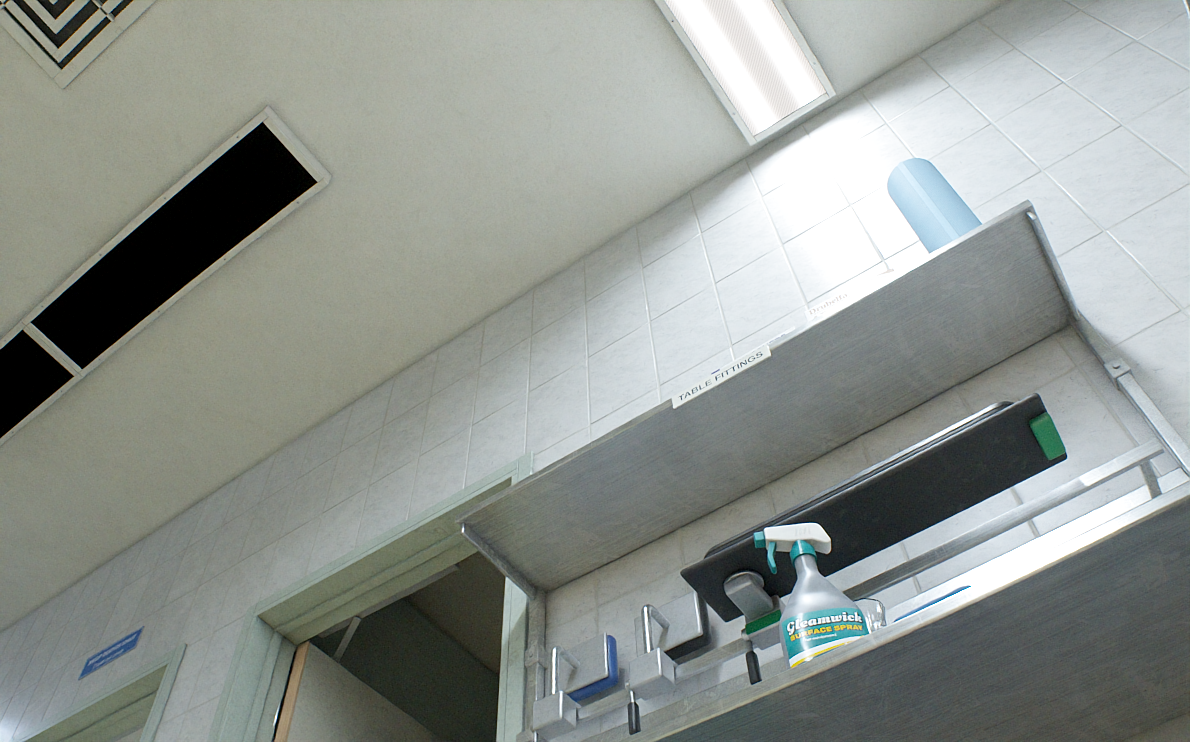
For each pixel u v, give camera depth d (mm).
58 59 2676
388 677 3299
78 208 2987
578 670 1697
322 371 3380
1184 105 1876
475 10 2674
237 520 3347
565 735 1707
